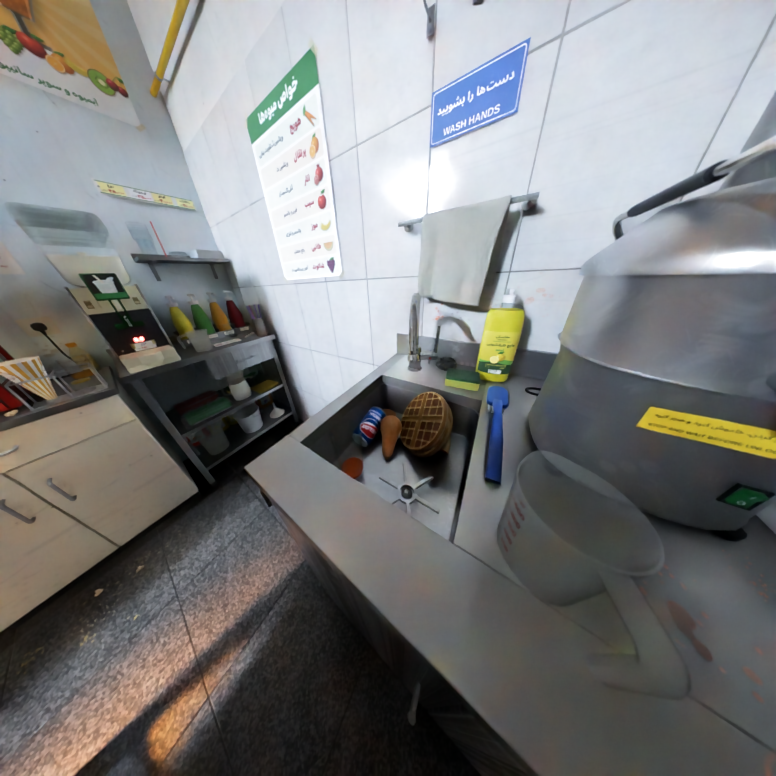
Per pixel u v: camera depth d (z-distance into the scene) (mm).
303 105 608
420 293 601
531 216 436
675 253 161
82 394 715
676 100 293
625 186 351
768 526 216
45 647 659
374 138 543
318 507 271
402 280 676
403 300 705
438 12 386
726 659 146
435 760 474
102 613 728
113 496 814
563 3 311
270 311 1267
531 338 534
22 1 684
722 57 263
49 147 780
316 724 523
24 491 637
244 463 1347
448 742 493
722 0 249
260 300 1281
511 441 358
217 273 1349
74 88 797
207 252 1165
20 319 797
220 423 1414
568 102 348
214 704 555
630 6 283
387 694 559
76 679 600
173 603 747
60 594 772
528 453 332
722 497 188
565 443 275
